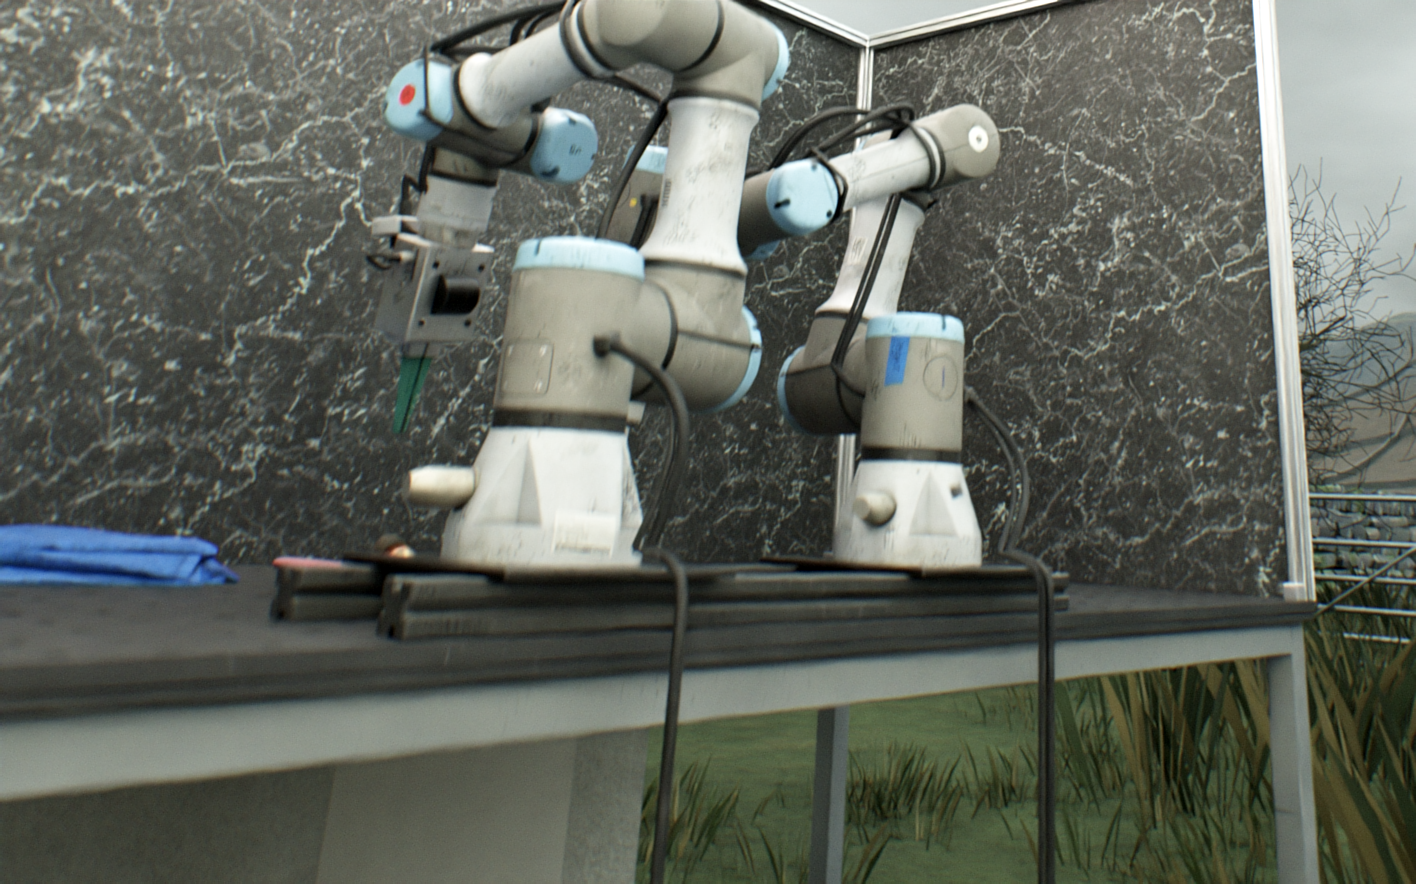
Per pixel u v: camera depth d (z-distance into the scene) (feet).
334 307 4.764
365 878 4.746
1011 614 3.599
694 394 3.223
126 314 4.232
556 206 5.597
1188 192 5.862
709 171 3.377
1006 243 6.410
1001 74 6.753
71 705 1.881
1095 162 6.224
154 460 4.210
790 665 2.974
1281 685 4.842
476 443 5.089
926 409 3.729
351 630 2.456
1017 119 6.599
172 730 2.001
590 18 3.298
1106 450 5.733
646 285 3.103
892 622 3.205
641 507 5.623
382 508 4.752
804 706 2.981
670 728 2.430
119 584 3.278
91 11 4.334
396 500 4.798
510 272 5.359
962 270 6.530
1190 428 5.518
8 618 2.410
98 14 4.349
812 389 4.067
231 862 4.421
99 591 3.083
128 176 4.320
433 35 5.305
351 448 4.708
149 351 4.262
